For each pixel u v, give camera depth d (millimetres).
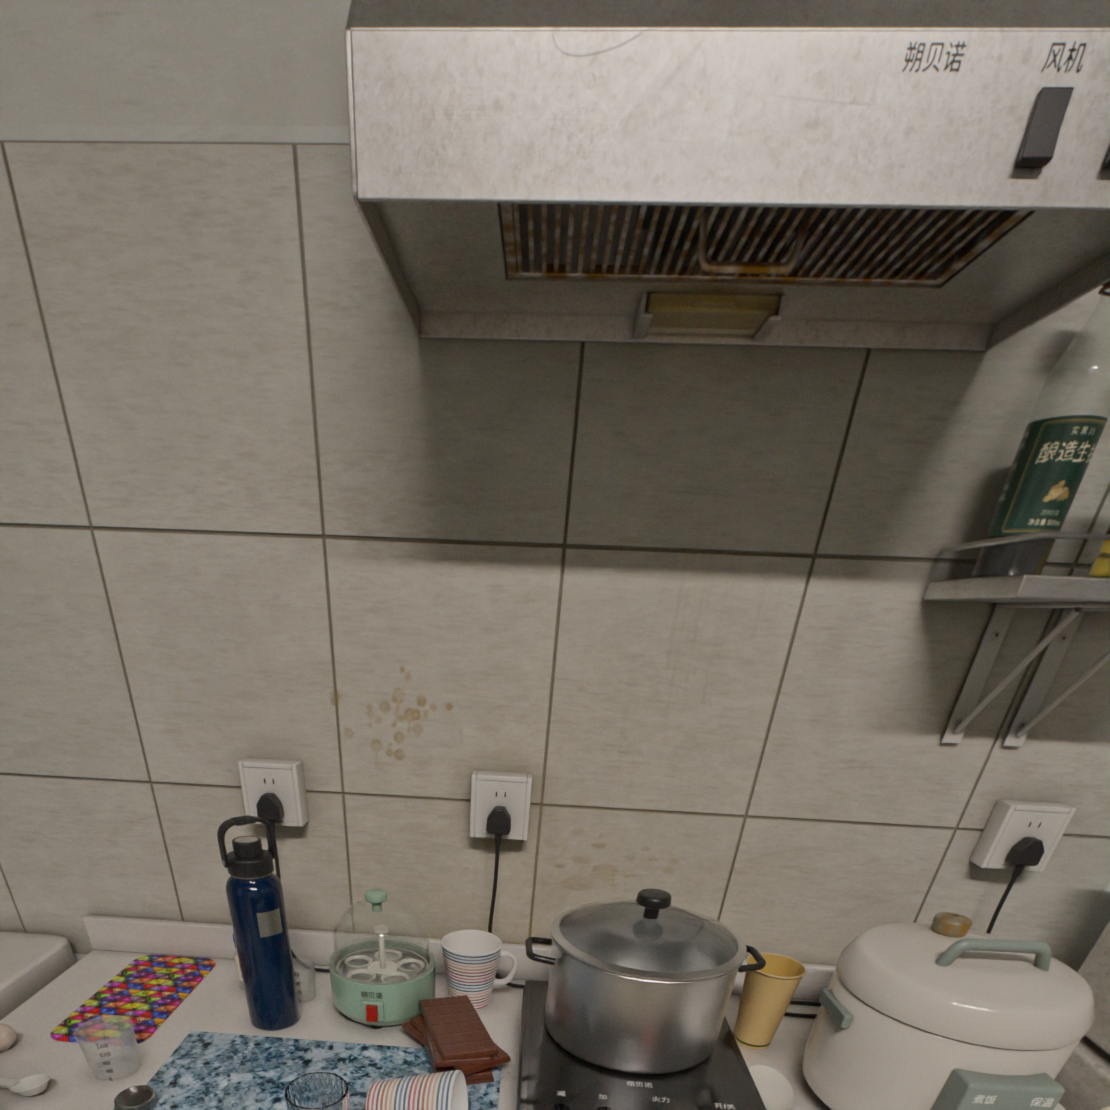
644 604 835
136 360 745
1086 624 810
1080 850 959
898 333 682
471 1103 845
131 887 1115
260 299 710
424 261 597
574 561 816
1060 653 822
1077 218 495
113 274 708
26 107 650
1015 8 416
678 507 779
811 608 823
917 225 522
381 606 859
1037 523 686
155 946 1154
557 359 717
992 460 735
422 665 893
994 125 433
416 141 456
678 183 457
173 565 852
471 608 852
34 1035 940
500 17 429
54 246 700
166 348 737
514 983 1122
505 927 1101
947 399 710
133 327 730
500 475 776
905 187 450
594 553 810
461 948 1052
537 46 429
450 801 992
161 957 1151
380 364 731
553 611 847
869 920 1043
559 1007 828
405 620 866
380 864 1057
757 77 429
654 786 957
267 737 962
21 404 774
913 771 918
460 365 726
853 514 770
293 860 1065
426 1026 927
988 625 814
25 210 687
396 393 743
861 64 423
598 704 903
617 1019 770
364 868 1063
